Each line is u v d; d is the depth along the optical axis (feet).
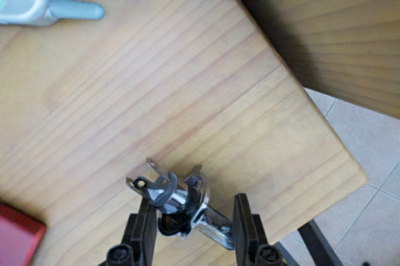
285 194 0.621
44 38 0.552
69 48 0.555
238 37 0.538
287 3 0.455
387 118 2.989
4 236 0.616
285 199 0.624
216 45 0.543
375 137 3.048
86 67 0.564
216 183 0.620
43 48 0.557
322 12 0.368
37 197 0.646
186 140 0.596
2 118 0.599
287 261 3.470
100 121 0.593
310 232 2.229
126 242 0.474
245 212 0.506
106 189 0.634
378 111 0.430
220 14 0.528
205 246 0.664
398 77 0.314
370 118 2.996
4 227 0.610
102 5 0.532
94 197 0.641
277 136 0.587
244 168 0.608
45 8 0.474
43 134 0.605
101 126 0.595
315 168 0.602
